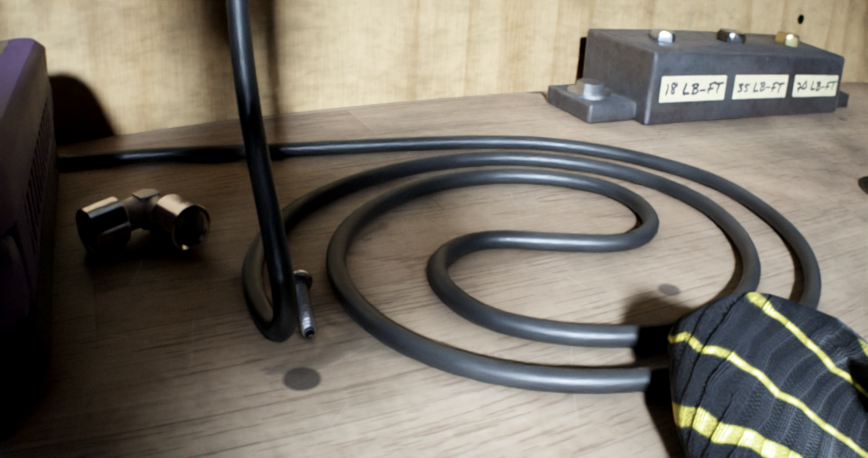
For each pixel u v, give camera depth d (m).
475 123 0.358
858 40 0.540
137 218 0.229
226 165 0.296
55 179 0.243
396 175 0.286
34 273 0.157
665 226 0.263
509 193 0.282
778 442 0.134
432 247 0.239
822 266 0.241
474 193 0.280
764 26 0.483
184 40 0.326
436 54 0.387
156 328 0.189
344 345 0.189
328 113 0.363
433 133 0.341
